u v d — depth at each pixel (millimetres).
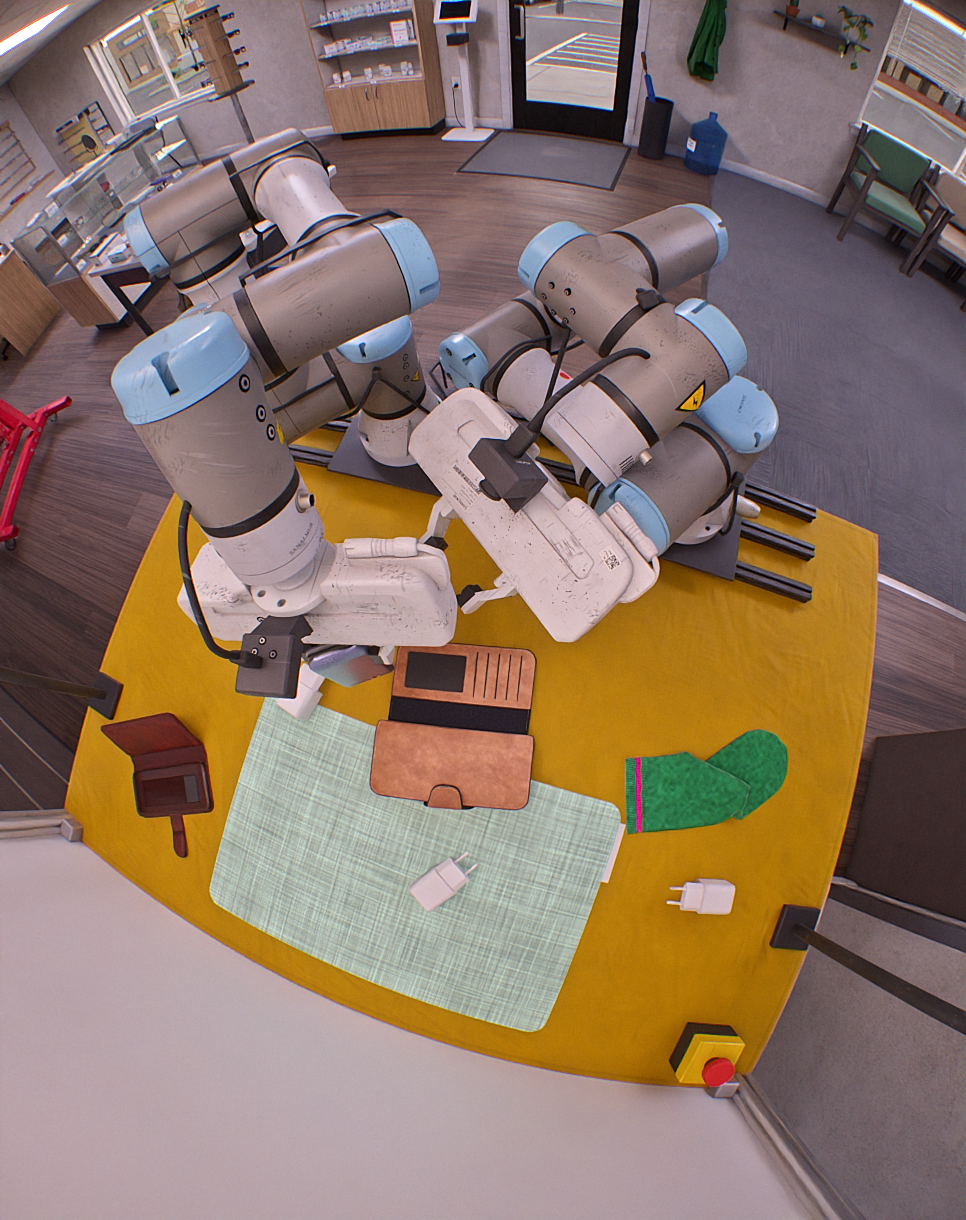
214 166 234
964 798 823
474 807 534
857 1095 544
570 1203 206
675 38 1445
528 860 515
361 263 215
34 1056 151
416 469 628
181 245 263
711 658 569
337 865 519
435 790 509
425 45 1760
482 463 258
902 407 1681
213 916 501
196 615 202
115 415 1867
